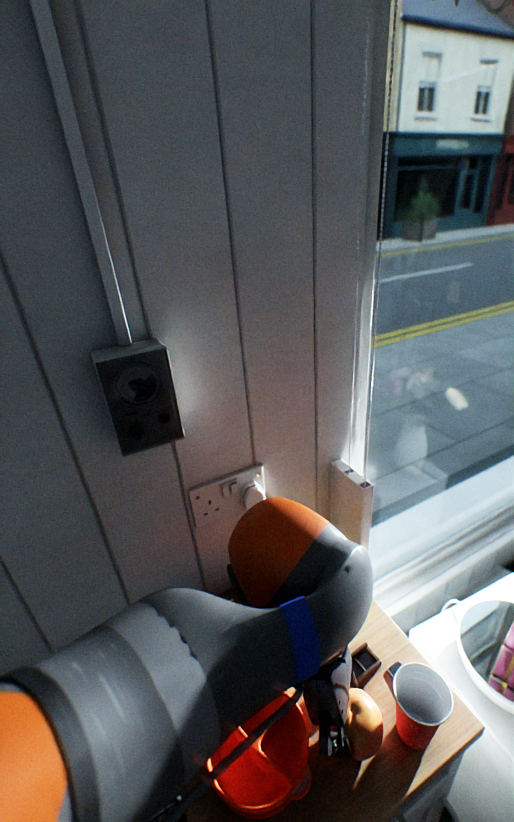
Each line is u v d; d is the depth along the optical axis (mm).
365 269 719
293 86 507
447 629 931
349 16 506
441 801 727
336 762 568
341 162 579
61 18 382
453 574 1320
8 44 372
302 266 616
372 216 682
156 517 673
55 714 230
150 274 514
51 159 421
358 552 417
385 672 671
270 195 548
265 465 746
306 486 826
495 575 1576
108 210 463
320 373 721
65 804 207
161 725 261
